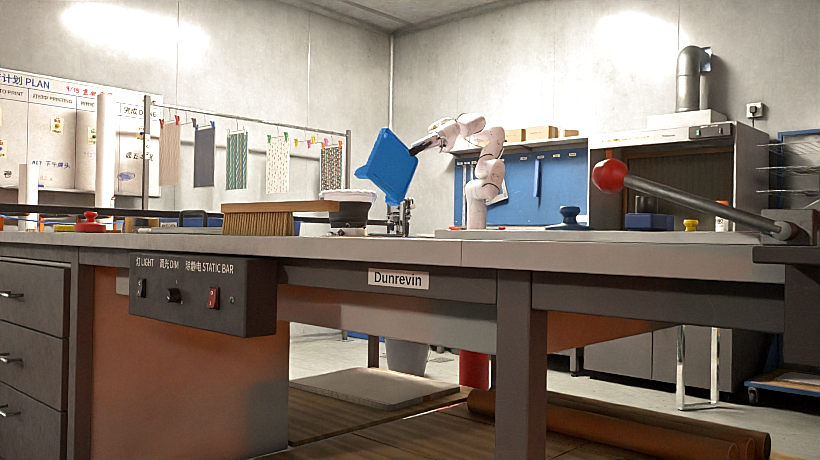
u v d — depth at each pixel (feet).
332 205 3.326
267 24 17.753
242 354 6.548
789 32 13.419
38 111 13.669
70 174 14.128
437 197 19.744
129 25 15.067
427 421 7.878
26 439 5.916
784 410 11.638
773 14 13.626
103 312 5.573
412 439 7.164
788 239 1.721
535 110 17.477
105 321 5.585
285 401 6.926
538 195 17.155
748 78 13.929
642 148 14.795
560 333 2.971
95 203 13.926
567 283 2.309
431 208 19.898
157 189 15.523
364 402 8.578
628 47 15.750
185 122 16.069
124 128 14.955
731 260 1.813
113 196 14.111
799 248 1.425
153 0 15.471
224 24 16.819
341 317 3.528
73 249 5.340
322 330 19.183
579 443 7.126
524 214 17.588
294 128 17.317
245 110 17.279
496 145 10.788
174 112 15.863
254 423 6.654
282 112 18.122
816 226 1.734
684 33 14.856
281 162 16.840
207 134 15.390
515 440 2.435
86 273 5.323
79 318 5.287
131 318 5.745
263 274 3.381
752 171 12.768
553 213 16.991
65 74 14.086
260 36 17.596
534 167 17.404
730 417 11.107
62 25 14.036
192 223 6.583
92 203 14.504
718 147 13.730
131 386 5.749
